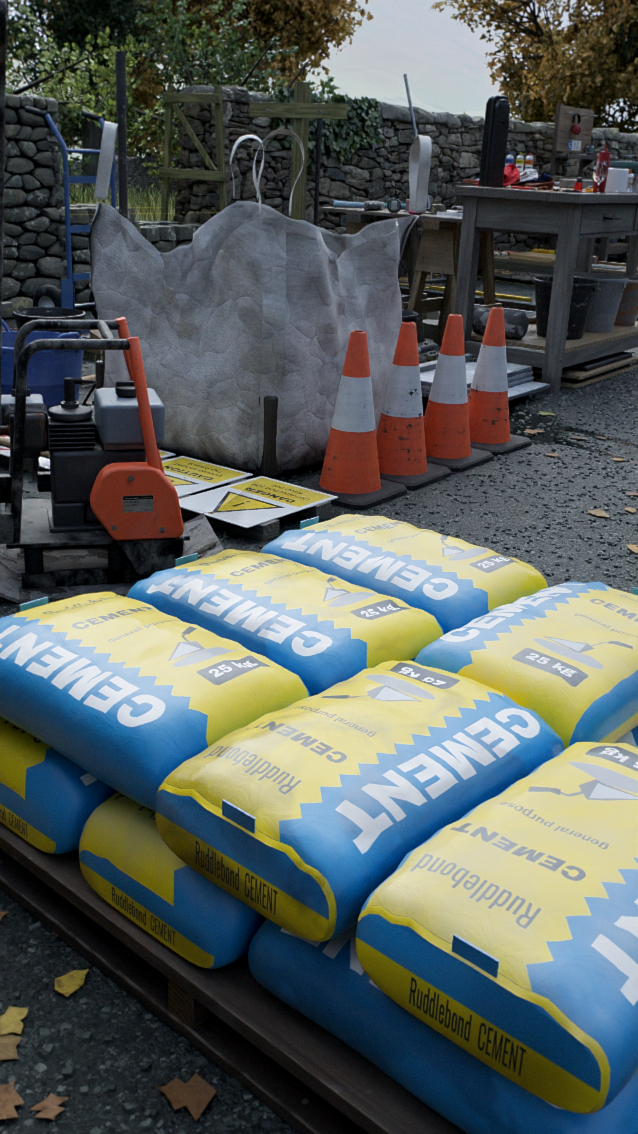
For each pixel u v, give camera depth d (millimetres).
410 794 1172
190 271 4057
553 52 37817
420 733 1281
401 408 3501
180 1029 1294
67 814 1409
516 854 1065
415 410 3514
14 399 2572
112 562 2566
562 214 4790
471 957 958
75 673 1394
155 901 1288
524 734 1323
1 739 1511
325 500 3171
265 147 7886
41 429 2455
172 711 1308
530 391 4769
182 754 1289
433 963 989
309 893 1087
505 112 4938
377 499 3310
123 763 1287
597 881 1024
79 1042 1284
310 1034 1187
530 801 1154
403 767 1209
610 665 1491
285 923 1125
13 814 1483
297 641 1533
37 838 1452
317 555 1877
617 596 1715
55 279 6589
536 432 4292
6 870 1544
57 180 6447
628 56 36201
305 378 3448
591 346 5284
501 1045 955
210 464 3473
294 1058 1155
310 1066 1145
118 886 1337
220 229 4169
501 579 1792
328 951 1144
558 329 4940
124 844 1326
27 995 1351
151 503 2496
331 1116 1176
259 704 1381
